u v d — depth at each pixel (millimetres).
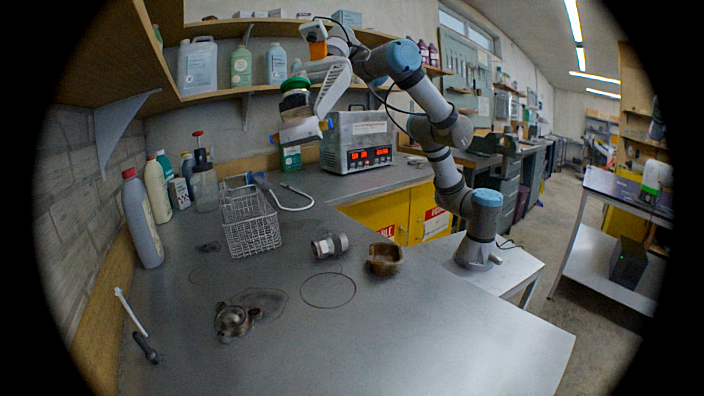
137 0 81
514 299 1362
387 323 326
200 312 326
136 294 329
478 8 1901
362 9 1253
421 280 413
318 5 1092
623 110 1322
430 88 414
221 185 1035
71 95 153
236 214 714
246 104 1018
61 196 172
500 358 231
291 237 577
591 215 2382
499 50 2498
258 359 259
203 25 654
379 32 1133
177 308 324
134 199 367
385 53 361
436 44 1717
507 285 526
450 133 469
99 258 276
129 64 182
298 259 490
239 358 256
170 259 464
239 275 433
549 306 1198
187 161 802
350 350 282
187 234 586
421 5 1503
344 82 326
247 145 1156
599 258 1189
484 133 2478
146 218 400
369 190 887
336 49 364
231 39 914
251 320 318
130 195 361
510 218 2085
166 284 378
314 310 355
